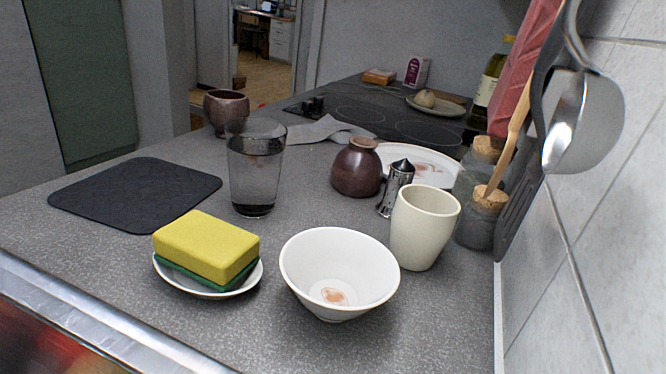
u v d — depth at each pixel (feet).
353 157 1.822
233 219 1.551
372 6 4.949
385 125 3.079
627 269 0.631
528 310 1.034
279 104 3.183
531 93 0.861
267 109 2.998
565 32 0.587
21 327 1.055
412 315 1.230
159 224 1.422
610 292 0.659
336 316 1.015
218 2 11.826
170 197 1.601
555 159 0.718
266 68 18.803
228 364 0.966
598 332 0.654
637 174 0.703
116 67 6.808
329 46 5.411
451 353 1.117
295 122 2.821
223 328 1.062
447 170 2.401
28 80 5.392
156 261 1.160
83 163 7.025
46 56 5.655
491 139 1.785
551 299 0.903
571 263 0.860
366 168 1.815
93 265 1.194
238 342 1.029
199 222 1.198
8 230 1.272
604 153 0.586
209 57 12.858
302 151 2.333
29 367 1.146
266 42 21.080
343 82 4.418
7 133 5.357
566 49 1.676
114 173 1.702
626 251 0.652
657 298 0.533
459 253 1.603
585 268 0.783
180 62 6.914
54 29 5.640
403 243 1.370
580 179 0.980
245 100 2.210
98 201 1.489
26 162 5.726
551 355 0.803
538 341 0.896
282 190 1.842
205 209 1.582
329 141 2.574
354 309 0.954
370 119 3.165
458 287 1.398
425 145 2.784
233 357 0.986
